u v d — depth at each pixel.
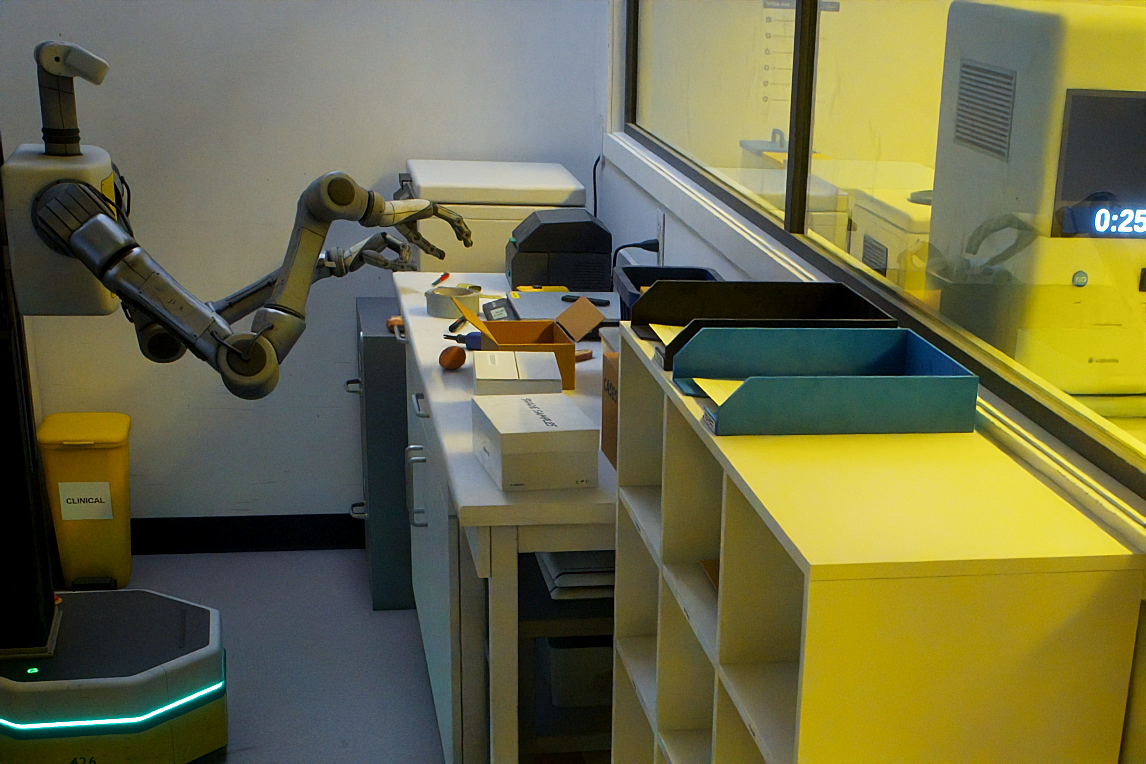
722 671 1.961
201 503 4.845
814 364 2.219
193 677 3.598
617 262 4.466
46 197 3.150
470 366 3.367
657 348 2.271
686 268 3.123
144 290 3.120
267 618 4.484
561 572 2.837
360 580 4.772
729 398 1.950
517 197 4.284
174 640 3.657
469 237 3.324
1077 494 1.815
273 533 4.922
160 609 3.809
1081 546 1.680
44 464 4.431
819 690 1.639
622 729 2.720
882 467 1.887
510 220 4.302
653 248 3.898
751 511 1.913
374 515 4.477
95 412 4.602
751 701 1.884
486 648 3.189
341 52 4.495
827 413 1.985
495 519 2.606
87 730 3.471
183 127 4.469
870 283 2.617
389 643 4.381
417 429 3.931
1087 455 1.888
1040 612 1.667
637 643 2.640
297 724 3.923
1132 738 1.747
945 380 2.006
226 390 4.746
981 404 2.095
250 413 4.785
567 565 2.867
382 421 4.390
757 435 1.975
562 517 2.632
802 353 2.210
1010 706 1.699
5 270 3.312
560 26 4.605
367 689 4.119
